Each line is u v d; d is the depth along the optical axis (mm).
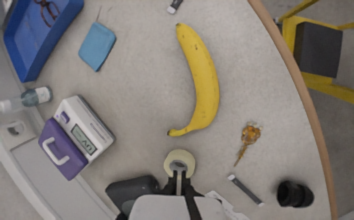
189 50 206
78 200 349
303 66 661
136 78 268
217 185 295
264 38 202
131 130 302
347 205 1098
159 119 281
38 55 270
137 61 258
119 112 297
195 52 203
